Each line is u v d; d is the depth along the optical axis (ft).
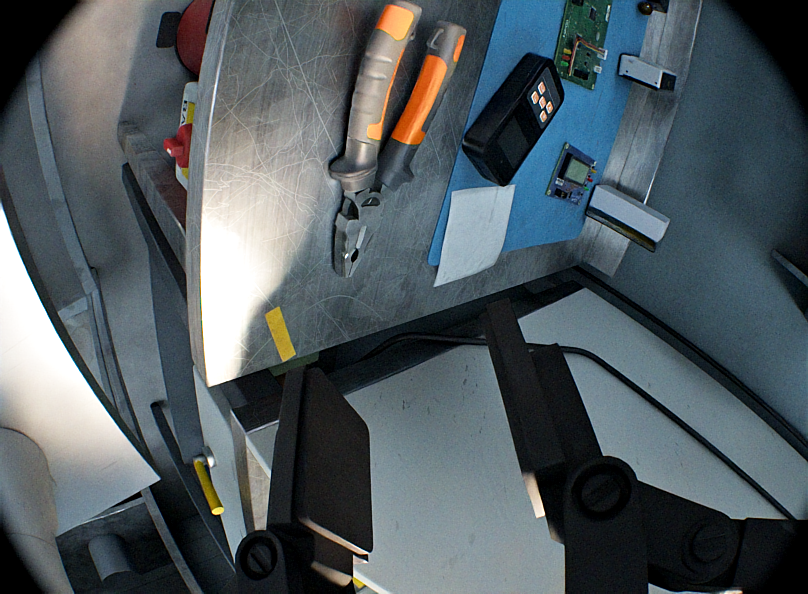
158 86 2.436
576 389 0.234
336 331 1.099
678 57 1.504
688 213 1.822
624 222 1.720
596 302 2.200
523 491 1.009
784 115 1.175
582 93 1.270
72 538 3.042
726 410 1.579
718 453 1.245
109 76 2.065
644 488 0.174
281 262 0.847
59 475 1.222
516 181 1.289
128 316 3.365
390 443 1.060
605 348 1.775
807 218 1.250
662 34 1.512
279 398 1.091
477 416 1.222
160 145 2.763
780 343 1.517
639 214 1.653
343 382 1.211
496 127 0.946
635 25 1.261
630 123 1.759
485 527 0.893
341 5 0.578
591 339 1.812
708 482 1.131
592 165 1.597
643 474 1.131
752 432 1.463
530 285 2.458
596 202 1.791
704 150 1.639
